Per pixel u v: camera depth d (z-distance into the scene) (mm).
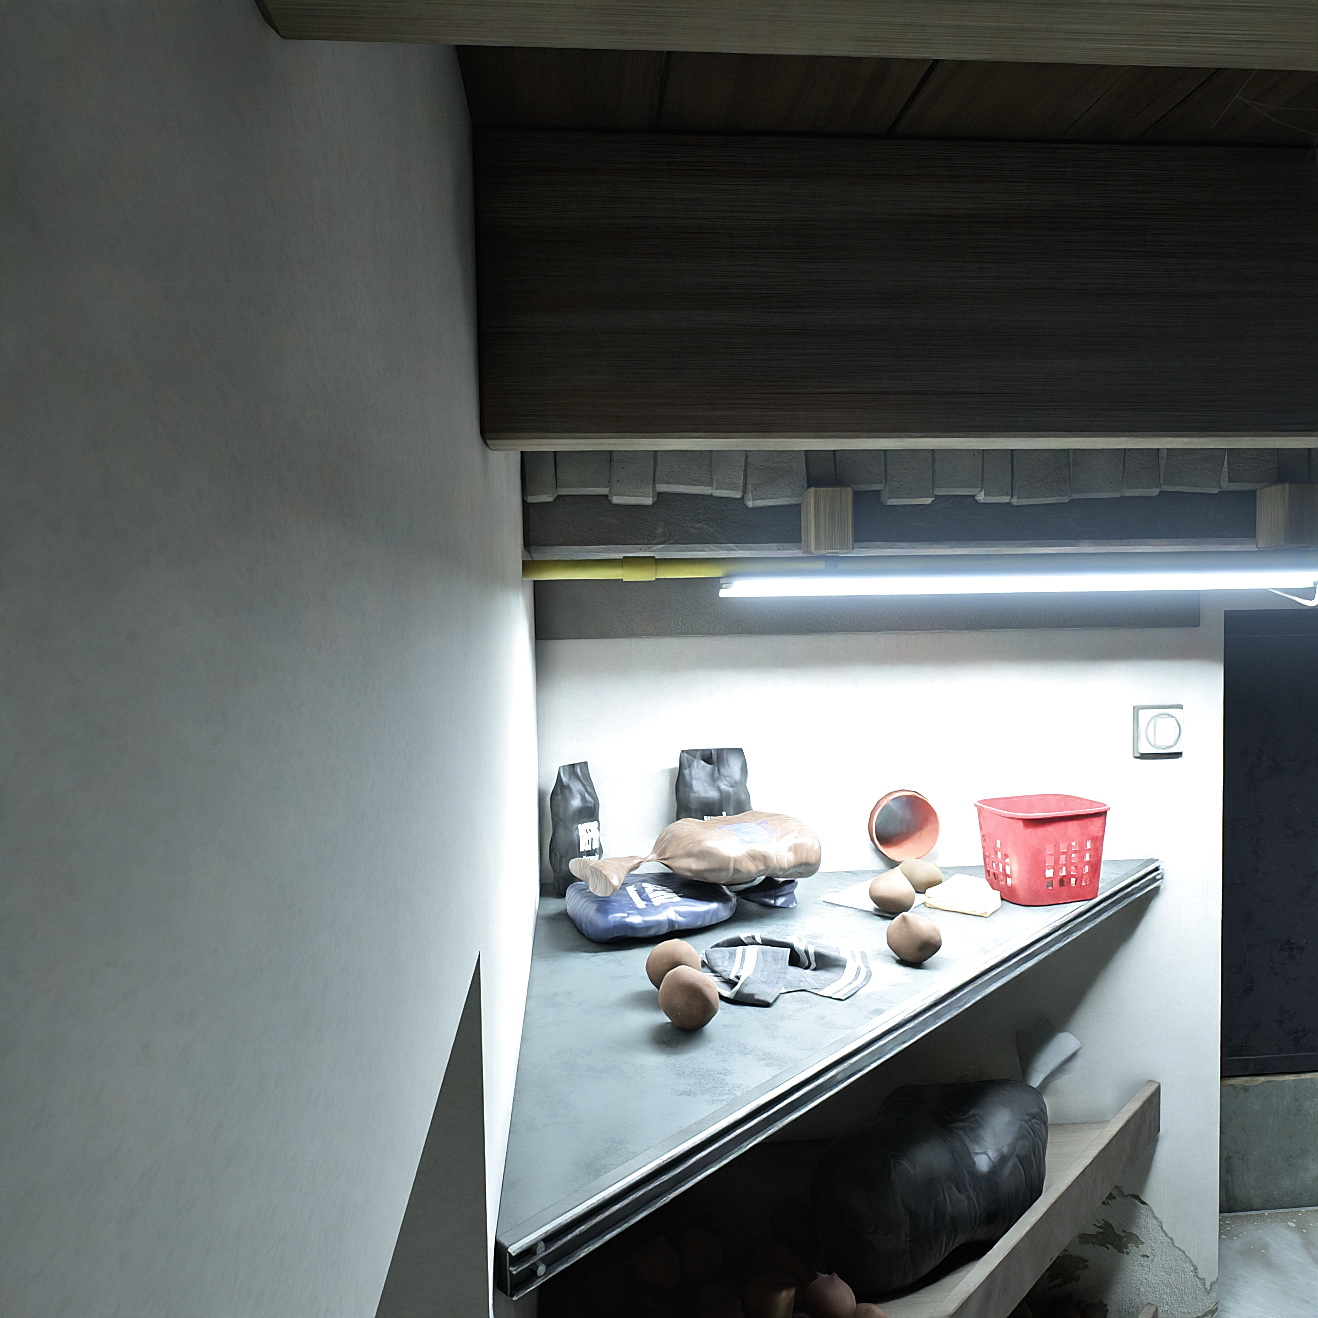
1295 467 1442
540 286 753
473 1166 678
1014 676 1764
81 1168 137
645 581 1692
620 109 728
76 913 137
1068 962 1797
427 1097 436
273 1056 222
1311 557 1407
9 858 121
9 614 122
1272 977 2184
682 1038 1073
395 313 398
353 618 311
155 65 169
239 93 213
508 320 752
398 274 407
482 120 740
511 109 725
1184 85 708
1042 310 788
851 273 773
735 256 765
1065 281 788
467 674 632
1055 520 1427
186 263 181
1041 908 1513
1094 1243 1826
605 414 762
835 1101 1771
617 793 1713
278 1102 225
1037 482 1407
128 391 156
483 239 748
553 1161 835
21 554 125
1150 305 795
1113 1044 1812
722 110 734
